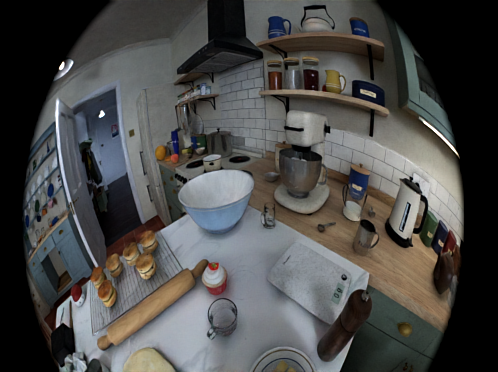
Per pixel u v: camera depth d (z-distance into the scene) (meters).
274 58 0.878
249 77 1.093
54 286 0.868
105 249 1.877
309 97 0.781
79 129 1.908
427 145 0.322
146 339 0.292
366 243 0.417
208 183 0.687
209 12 0.761
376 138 0.620
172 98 1.657
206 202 0.681
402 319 0.295
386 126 0.537
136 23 0.748
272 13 0.668
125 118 1.682
